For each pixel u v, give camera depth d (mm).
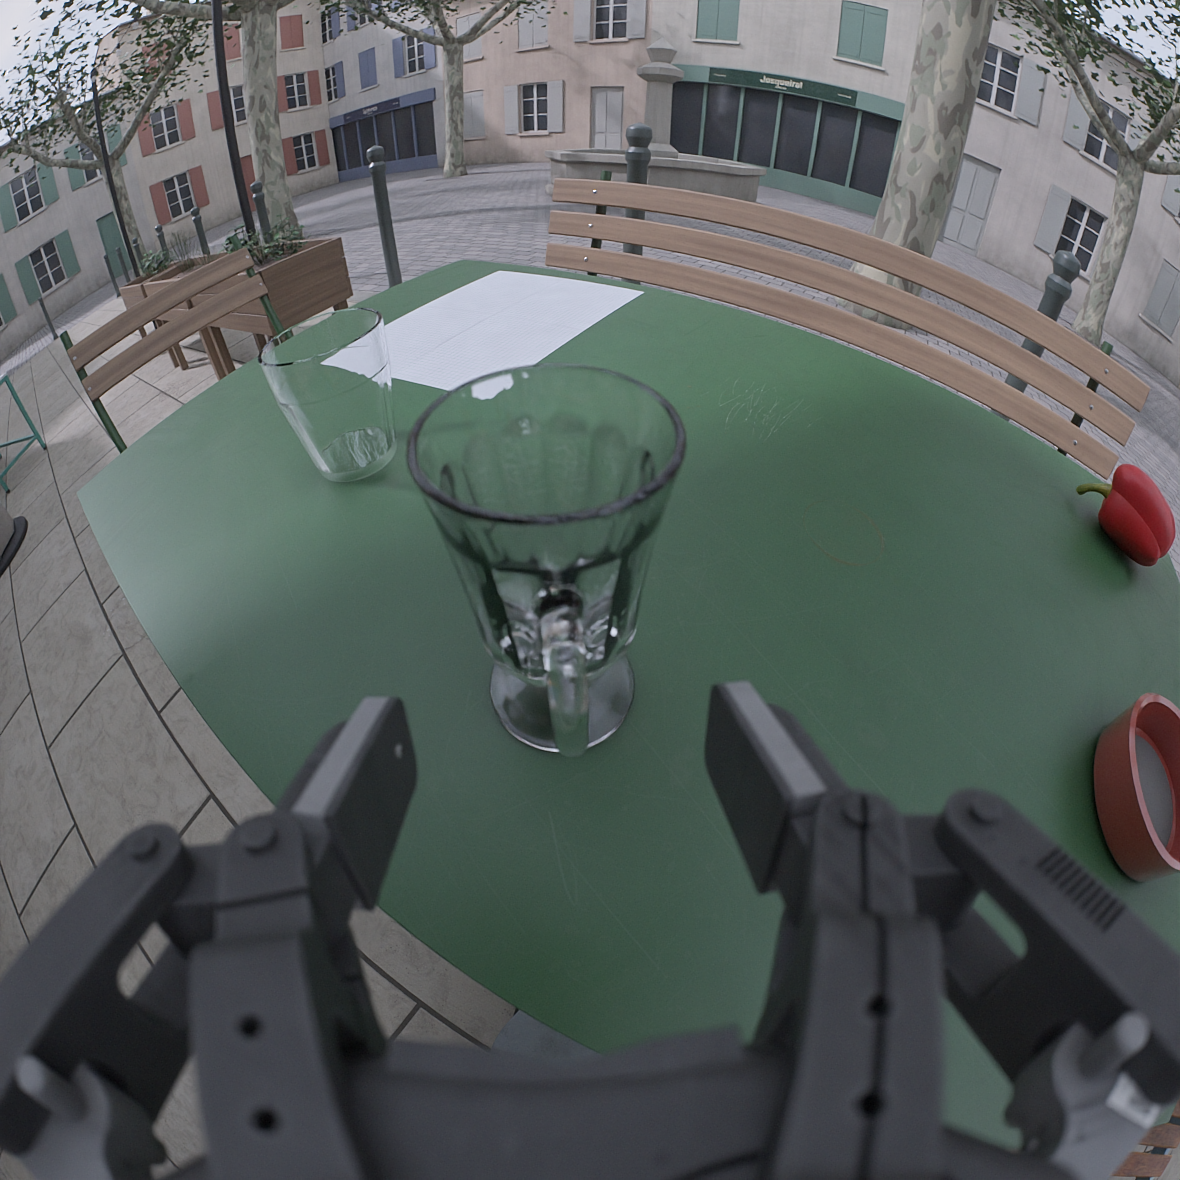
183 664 200
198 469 303
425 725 191
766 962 134
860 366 418
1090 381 588
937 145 1521
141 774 772
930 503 288
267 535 257
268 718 187
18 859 532
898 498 289
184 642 208
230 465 303
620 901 150
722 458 304
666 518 267
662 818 170
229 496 281
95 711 846
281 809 61
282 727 185
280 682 198
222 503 276
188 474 300
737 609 230
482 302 483
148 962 518
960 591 240
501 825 167
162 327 580
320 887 51
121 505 281
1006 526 279
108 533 261
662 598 233
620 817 170
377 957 635
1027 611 231
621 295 497
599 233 950
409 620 222
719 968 134
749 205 767
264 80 2644
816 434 329
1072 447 657
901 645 217
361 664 207
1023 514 290
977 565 254
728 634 221
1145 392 494
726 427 327
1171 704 145
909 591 239
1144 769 149
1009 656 212
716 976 132
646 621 225
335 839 58
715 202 795
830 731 191
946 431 354
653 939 142
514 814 170
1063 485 325
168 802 747
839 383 387
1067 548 270
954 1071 91
